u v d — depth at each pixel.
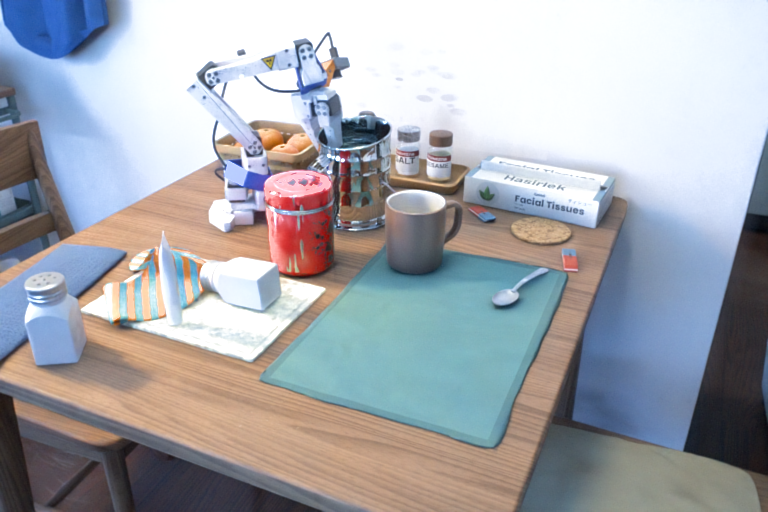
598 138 1.205
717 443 1.706
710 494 0.950
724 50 1.072
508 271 0.981
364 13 1.283
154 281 0.931
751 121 1.098
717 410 1.812
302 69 1.021
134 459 1.648
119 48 1.548
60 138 1.743
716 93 1.101
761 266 2.492
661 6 1.082
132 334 0.844
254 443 0.682
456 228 1.000
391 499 0.621
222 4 1.396
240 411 0.723
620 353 1.361
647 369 1.352
